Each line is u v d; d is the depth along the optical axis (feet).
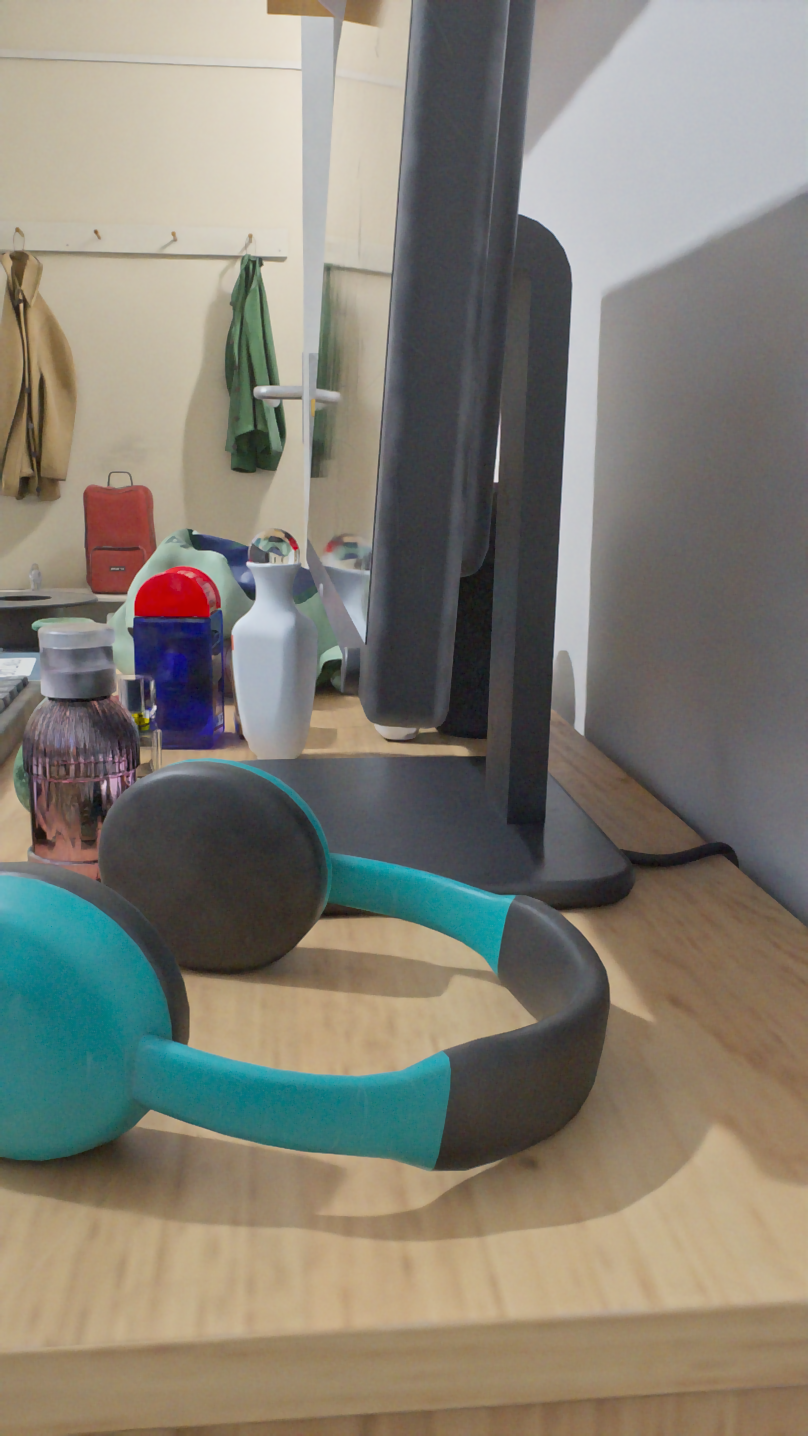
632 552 2.511
